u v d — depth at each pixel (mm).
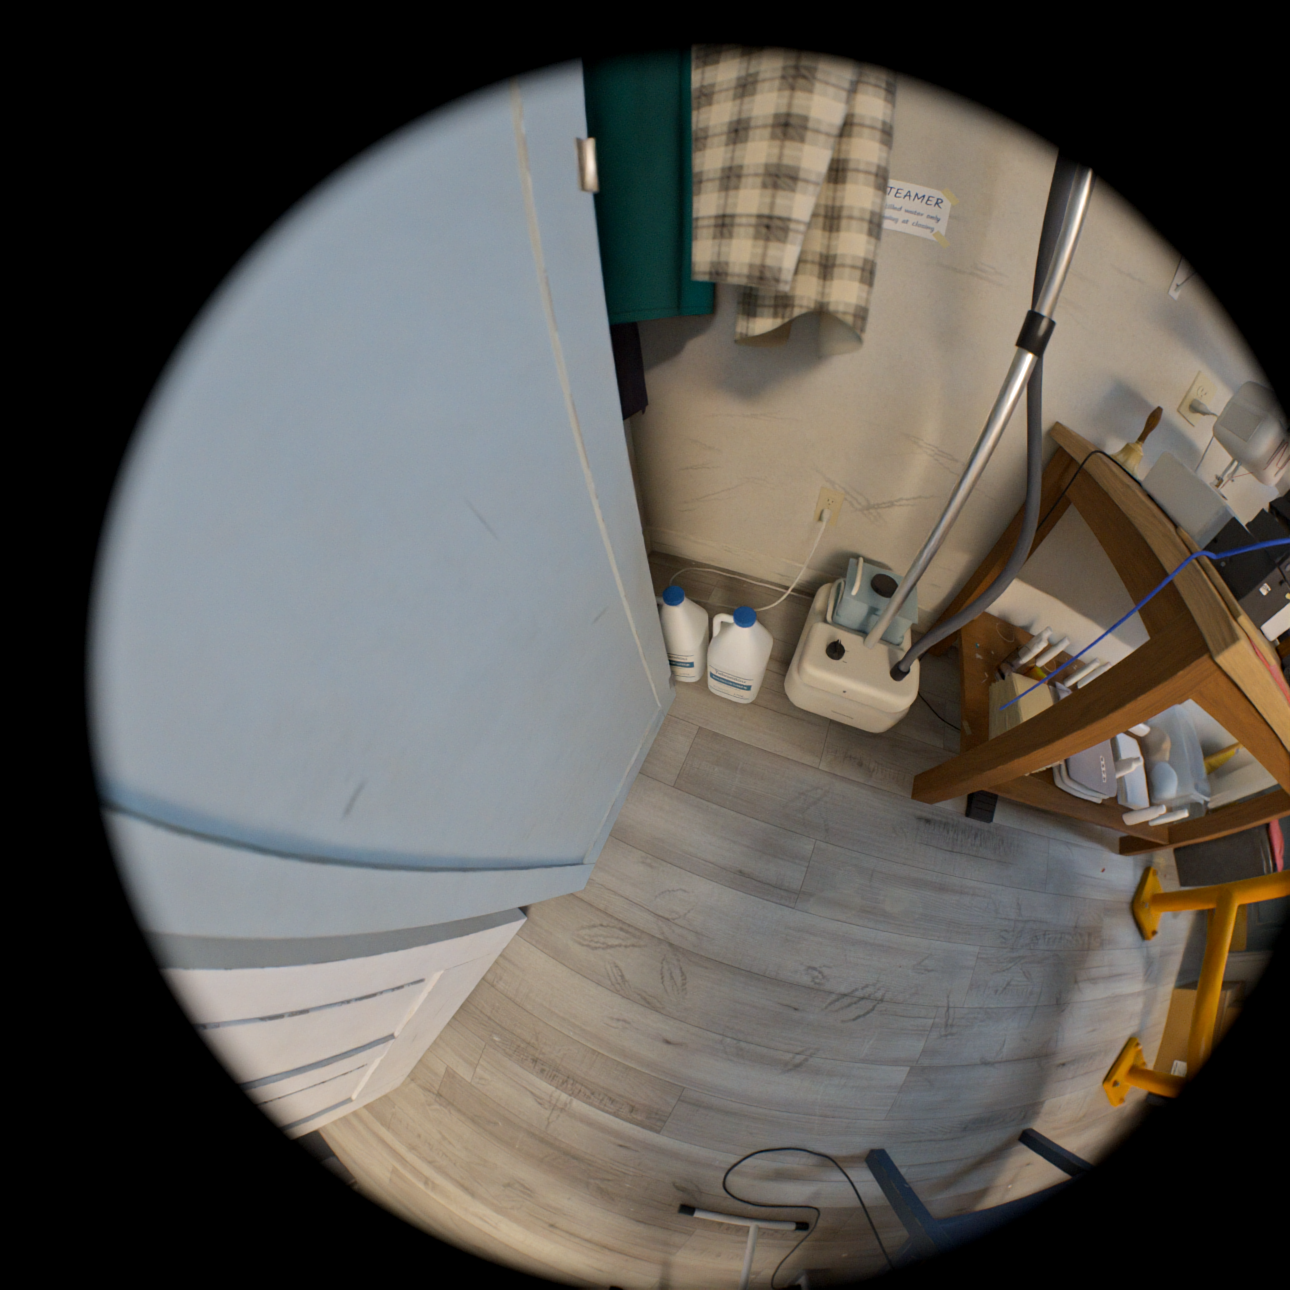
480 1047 410
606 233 184
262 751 79
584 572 344
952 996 487
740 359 578
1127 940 407
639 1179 235
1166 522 167
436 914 217
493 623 244
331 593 109
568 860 524
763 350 544
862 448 662
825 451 709
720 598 1116
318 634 107
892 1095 358
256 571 65
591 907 647
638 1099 389
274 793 85
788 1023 504
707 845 732
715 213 115
